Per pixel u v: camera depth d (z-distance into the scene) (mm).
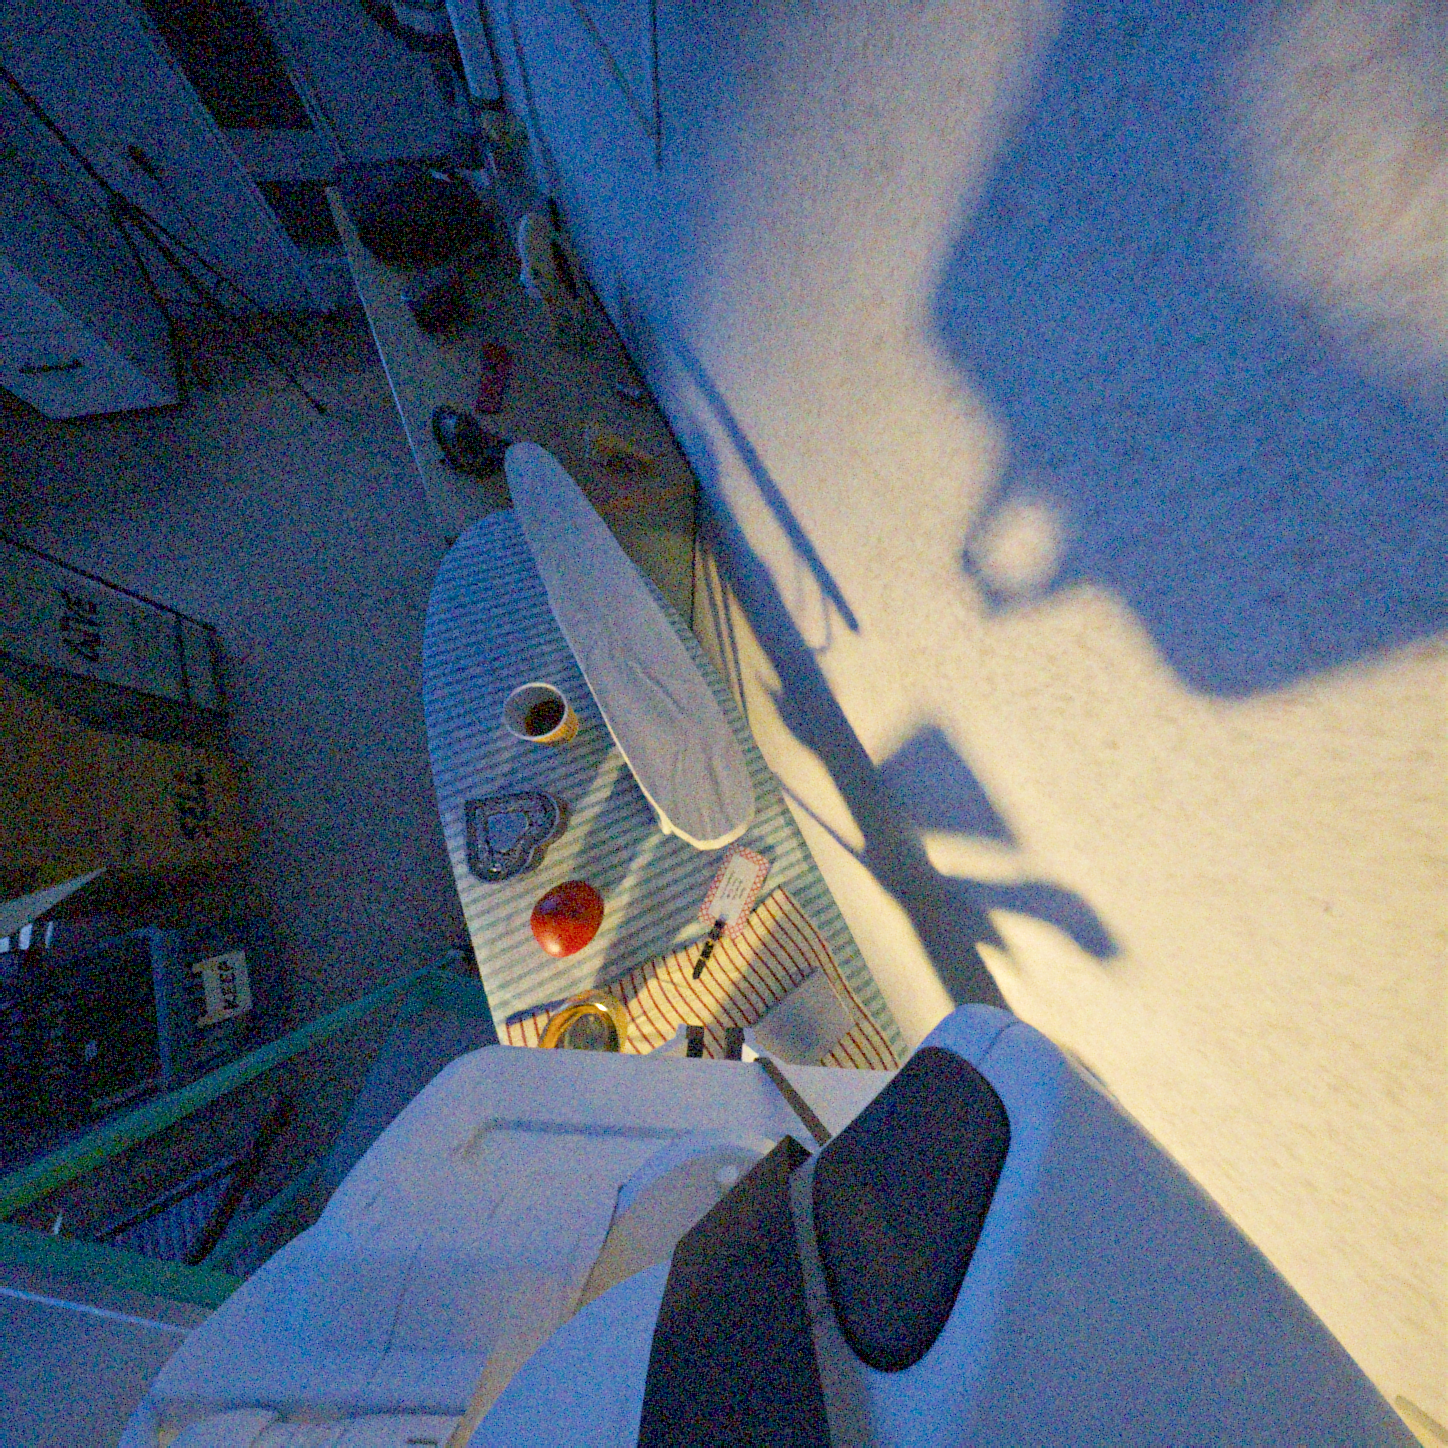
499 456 574
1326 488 134
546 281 564
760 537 524
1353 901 165
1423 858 145
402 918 1059
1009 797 311
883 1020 371
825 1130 99
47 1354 274
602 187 549
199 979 831
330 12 1204
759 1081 130
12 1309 278
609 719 315
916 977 620
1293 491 140
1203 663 179
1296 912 183
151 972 866
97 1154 380
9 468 1285
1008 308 193
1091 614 211
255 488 1389
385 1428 58
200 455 1398
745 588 641
